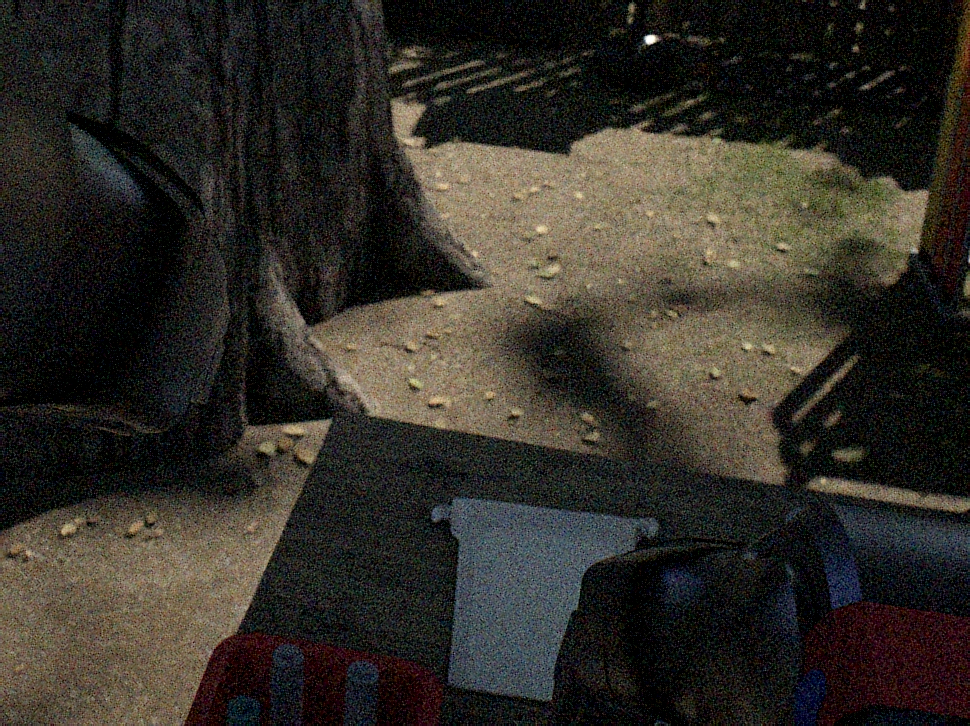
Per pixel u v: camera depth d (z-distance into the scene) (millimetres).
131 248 164
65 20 1911
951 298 2648
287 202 2449
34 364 151
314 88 2486
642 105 4112
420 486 735
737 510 720
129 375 169
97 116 1934
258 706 497
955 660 170
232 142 2103
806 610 189
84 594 1713
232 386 2106
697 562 257
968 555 187
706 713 218
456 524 695
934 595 180
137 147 177
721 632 211
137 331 167
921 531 193
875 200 3346
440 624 619
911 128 3980
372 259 2703
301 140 2476
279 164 2422
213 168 2048
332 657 561
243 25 2238
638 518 711
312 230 2520
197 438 2041
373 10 2675
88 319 157
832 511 199
